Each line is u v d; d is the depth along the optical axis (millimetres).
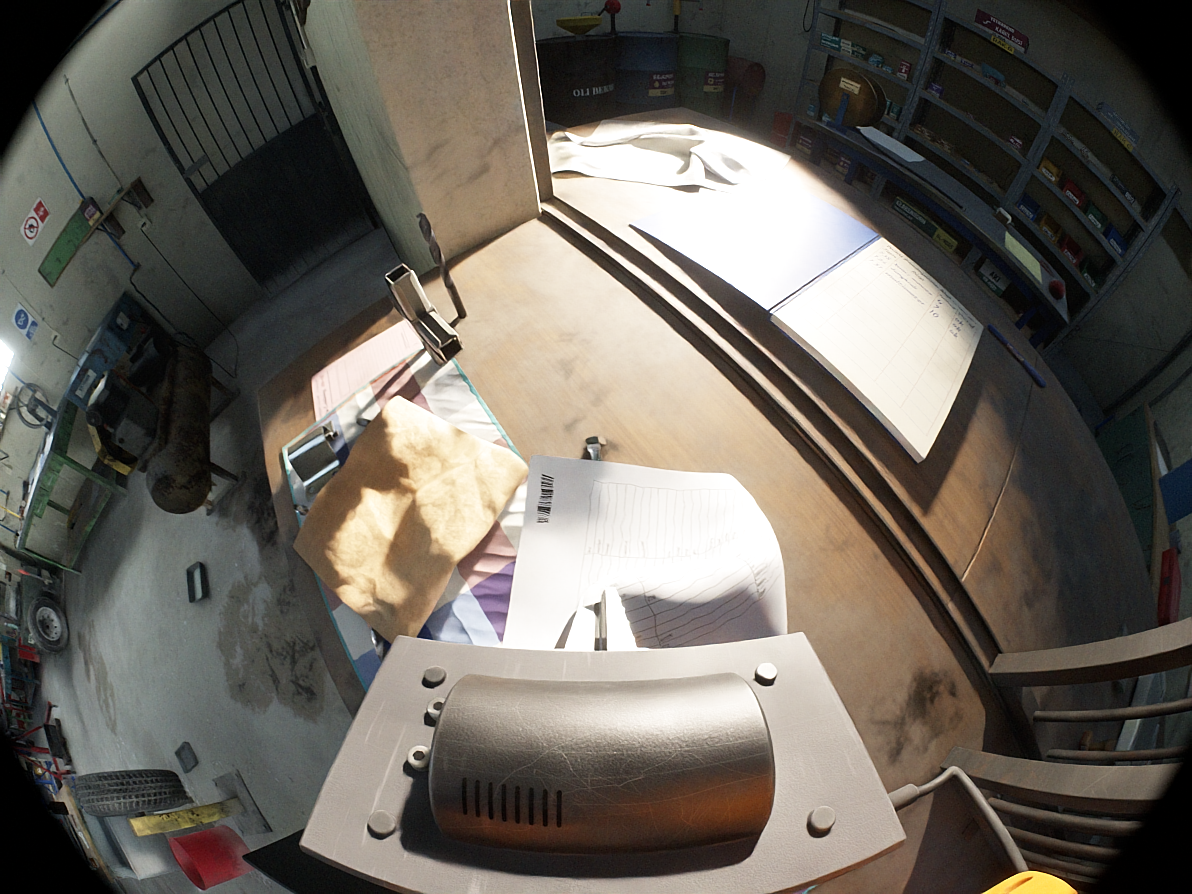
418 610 232
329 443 318
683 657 94
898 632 228
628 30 1893
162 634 973
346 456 311
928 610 231
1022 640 195
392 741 63
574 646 124
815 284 373
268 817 657
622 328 362
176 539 1223
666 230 428
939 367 323
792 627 241
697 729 56
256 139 1166
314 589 259
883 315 354
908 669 212
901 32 992
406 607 232
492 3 188
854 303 361
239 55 627
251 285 1874
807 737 64
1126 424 631
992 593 225
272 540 1245
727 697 63
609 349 351
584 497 282
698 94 2264
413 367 351
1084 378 1277
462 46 219
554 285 393
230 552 1212
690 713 60
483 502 261
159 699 788
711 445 306
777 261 393
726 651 95
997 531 251
